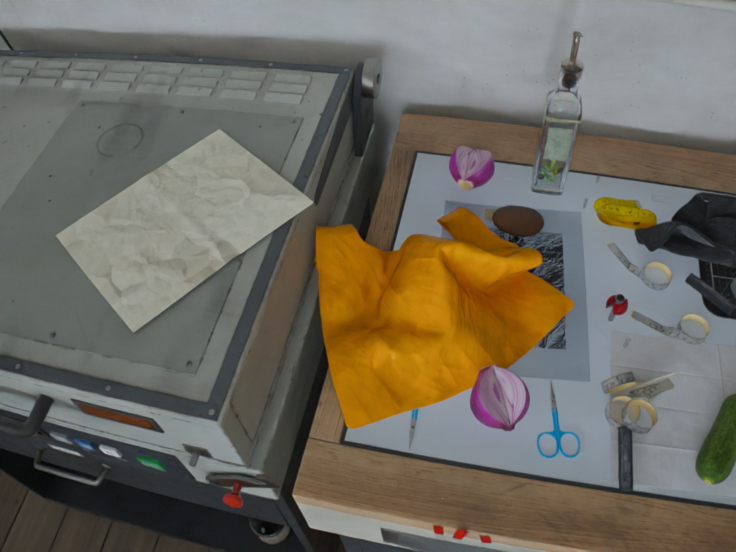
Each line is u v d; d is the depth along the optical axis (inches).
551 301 33.30
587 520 27.19
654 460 28.56
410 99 45.62
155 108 38.09
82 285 30.22
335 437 30.35
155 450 31.16
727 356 31.47
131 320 28.75
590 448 29.19
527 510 27.68
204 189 33.50
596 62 39.56
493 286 34.64
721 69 37.55
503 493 28.22
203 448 28.74
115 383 26.90
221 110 37.48
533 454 29.23
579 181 39.38
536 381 31.47
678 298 33.80
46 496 61.34
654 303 33.72
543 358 32.18
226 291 29.50
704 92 39.19
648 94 40.46
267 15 42.35
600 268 35.32
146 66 41.00
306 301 35.59
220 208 32.60
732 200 35.02
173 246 31.27
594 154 40.74
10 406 32.16
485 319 32.75
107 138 36.72
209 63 40.53
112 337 28.32
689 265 35.07
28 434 27.43
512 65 41.32
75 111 38.60
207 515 59.70
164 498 60.87
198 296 29.42
